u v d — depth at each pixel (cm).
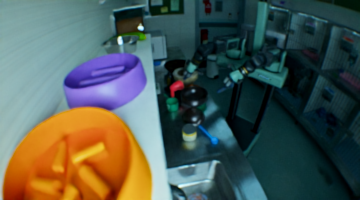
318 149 161.9
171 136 84.0
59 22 29.6
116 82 26.2
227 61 123.1
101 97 25.6
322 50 134.7
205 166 71.8
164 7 253.8
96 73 36.2
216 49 89.9
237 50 117.6
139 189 12.6
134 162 13.3
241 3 271.2
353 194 90.3
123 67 37.2
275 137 190.1
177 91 111.3
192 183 77.9
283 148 173.7
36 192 12.9
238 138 161.7
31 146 15.7
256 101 257.9
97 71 36.3
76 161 15.7
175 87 104.7
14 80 16.1
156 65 162.5
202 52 82.6
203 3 372.8
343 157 118.3
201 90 89.8
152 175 17.0
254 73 110.5
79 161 15.9
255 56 69.0
